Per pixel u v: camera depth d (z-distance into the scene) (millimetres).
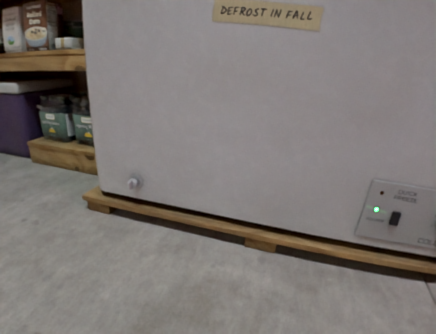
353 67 518
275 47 549
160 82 656
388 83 508
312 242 696
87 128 1149
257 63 572
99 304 542
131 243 740
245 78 592
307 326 518
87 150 1128
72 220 824
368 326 515
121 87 693
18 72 1652
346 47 508
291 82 566
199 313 541
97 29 650
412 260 631
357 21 483
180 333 495
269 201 690
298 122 594
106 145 781
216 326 514
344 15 486
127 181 809
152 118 701
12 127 1238
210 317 533
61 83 1378
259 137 634
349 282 636
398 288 614
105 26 641
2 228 751
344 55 514
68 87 1459
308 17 507
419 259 635
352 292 605
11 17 1057
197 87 633
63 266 635
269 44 550
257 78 584
